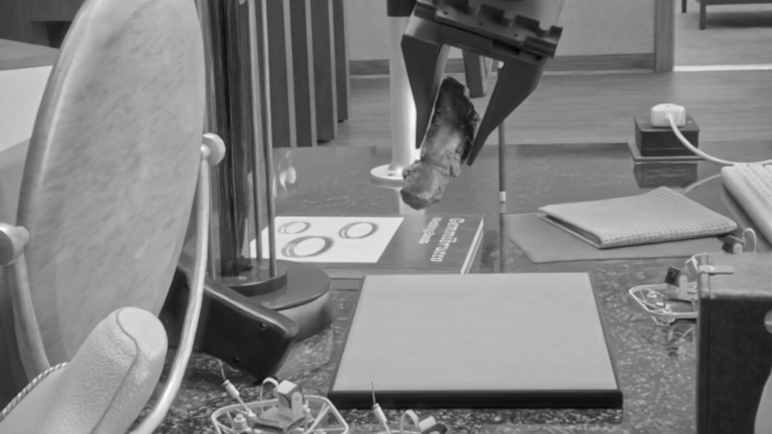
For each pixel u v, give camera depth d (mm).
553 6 776
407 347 1086
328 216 1525
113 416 486
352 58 7898
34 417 512
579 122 6308
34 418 511
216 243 1428
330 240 1425
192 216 3802
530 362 1045
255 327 1055
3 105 2799
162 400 836
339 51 6387
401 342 1098
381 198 1654
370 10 7822
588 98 6943
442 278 1266
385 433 928
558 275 1264
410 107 1735
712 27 9650
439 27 784
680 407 993
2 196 1507
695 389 1025
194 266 876
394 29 1715
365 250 1383
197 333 1064
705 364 876
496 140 5960
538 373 1022
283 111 4853
